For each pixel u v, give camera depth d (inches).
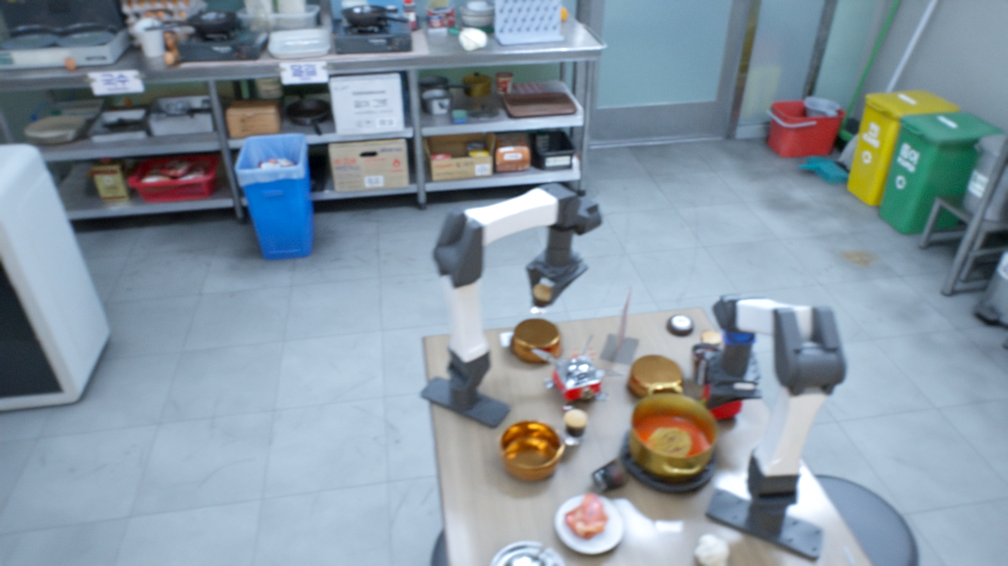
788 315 43.89
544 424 57.41
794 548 49.65
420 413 102.06
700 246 139.68
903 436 98.51
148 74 126.19
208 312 121.83
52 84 124.40
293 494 90.29
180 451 96.17
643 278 130.46
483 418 59.92
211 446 96.90
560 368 62.62
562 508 52.01
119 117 140.84
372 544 84.30
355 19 130.56
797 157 173.87
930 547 84.04
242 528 86.13
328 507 88.66
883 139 145.56
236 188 141.81
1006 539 84.95
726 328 53.55
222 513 87.91
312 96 155.90
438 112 146.82
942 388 106.47
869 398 104.68
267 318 120.45
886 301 124.66
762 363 111.07
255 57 128.98
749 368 57.09
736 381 56.42
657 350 67.86
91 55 126.66
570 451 57.46
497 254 137.18
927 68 157.87
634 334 69.86
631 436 55.14
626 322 71.44
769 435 47.93
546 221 55.68
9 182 89.38
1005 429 99.63
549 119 145.17
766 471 48.09
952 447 96.87
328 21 150.40
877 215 150.05
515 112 146.78
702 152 176.21
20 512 88.04
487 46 137.90
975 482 91.96
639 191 158.92
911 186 138.71
